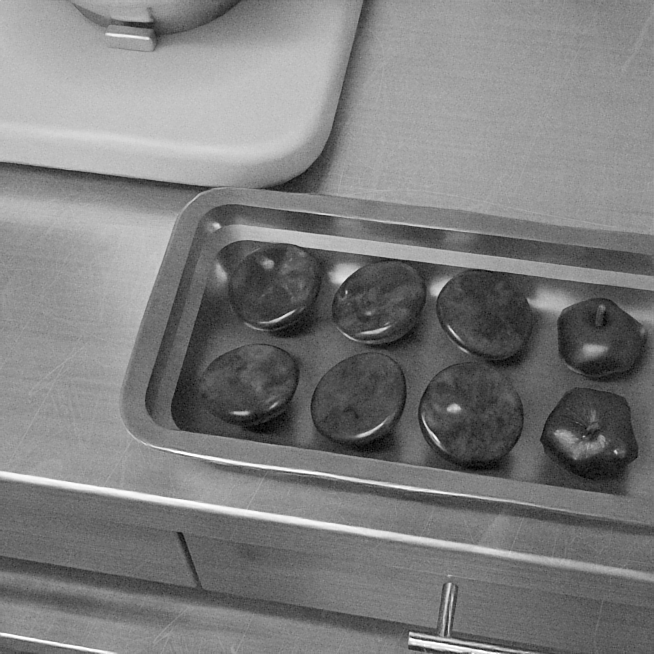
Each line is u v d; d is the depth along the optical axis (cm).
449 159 77.9
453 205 75.9
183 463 67.2
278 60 76.3
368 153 78.4
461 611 79.4
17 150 75.7
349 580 78.6
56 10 79.6
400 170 77.6
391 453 66.9
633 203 75.3
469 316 68.0
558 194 76.0
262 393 65.9
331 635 105.4
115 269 74.5
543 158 77.6
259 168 73.3
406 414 68.1
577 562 63.2
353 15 79.5
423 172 77.4
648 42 82.5
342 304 69.9
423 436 65.3
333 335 71.1
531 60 82.1
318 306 72.2
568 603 74.9
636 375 68.8
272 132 73.1
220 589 84.6
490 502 61.1
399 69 82.2
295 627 105.9
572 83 80.8
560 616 77.0
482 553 63.8
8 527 82.2
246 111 74.1
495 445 64.6
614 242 69.0
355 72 82.3
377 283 70.1
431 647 73.6
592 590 64.9
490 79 81.4
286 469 62.5
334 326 71.4
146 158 74.0
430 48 83.2
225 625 106.3
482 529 64.3
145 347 66.6
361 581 78.3
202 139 73.1
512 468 66.0
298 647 105.0
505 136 78.7
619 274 70.3
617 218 74.8
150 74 76.1
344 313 69.4
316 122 73.9
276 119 73.7
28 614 107.7
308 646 105.0
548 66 81.8
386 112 80.2
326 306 72.2
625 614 74.7
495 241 70.1
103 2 71.1
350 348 70.6
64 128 74.2
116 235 75.9
